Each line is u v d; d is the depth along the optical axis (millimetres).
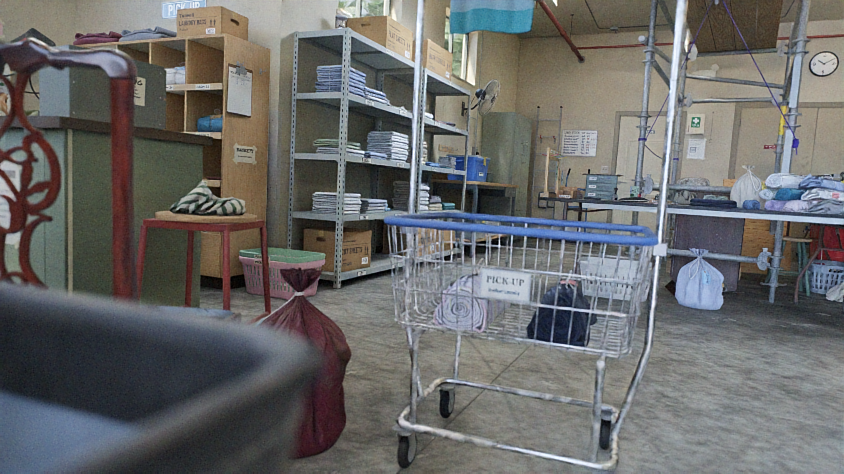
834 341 3293
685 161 8367
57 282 1767
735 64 8022
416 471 1522
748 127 7996
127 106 863
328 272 4133
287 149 4113
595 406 1311
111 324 297
